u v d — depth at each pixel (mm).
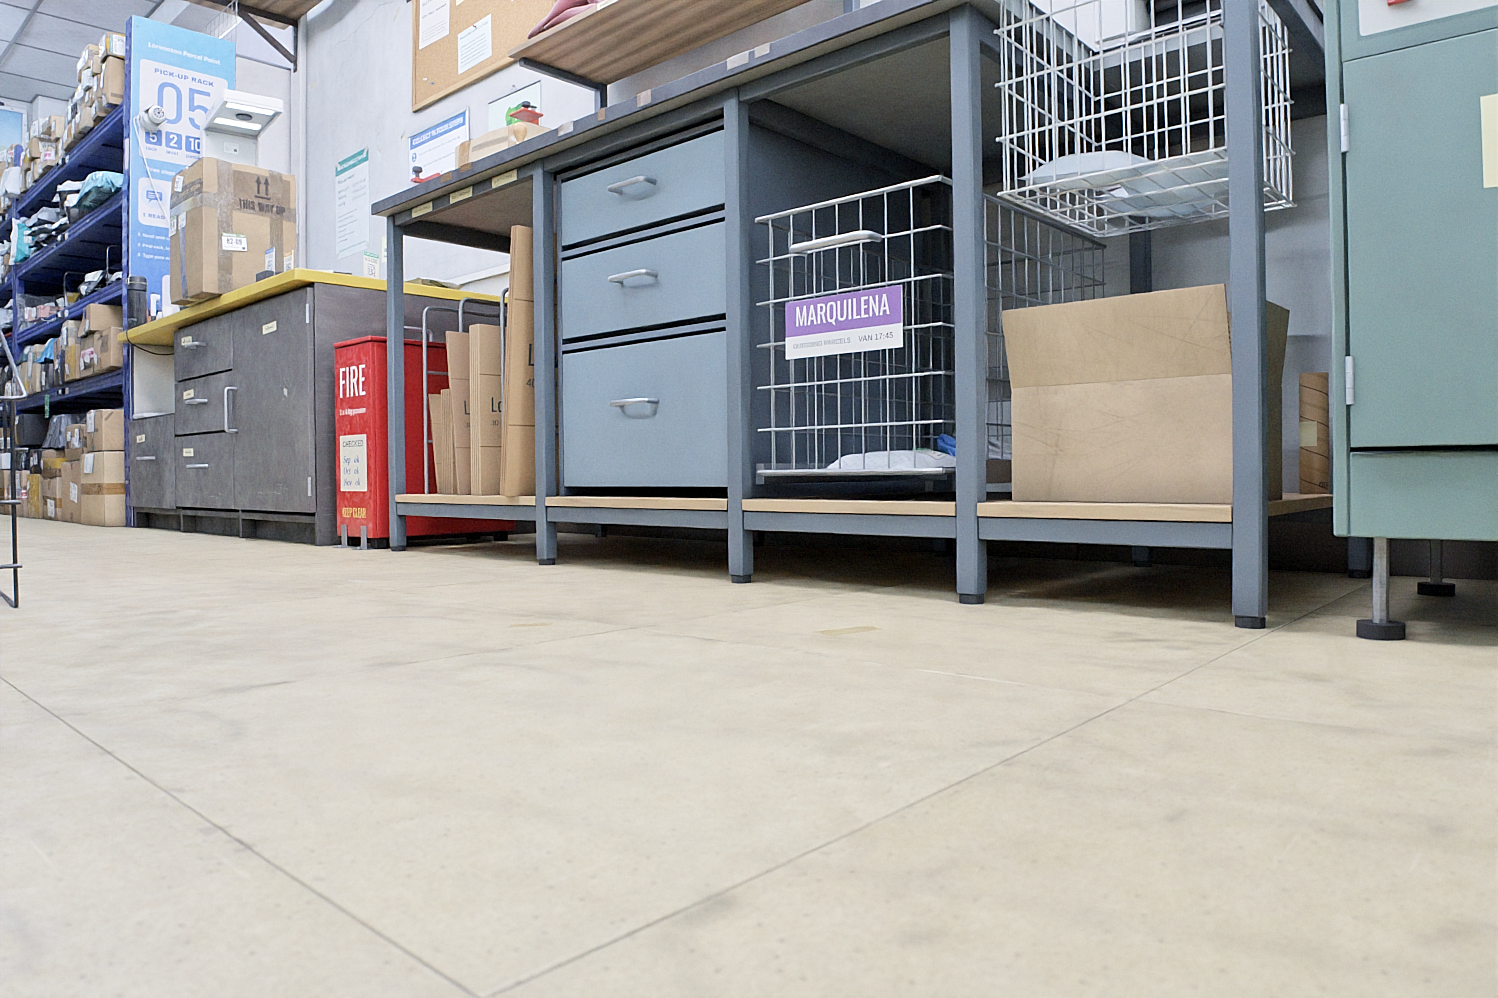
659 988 349
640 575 1805
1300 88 1640
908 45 1423
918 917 404
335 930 394
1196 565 1846
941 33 1382
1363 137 994
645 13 2455
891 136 1901
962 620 1218
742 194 1646
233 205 2947
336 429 2599
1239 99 1109
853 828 509
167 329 3383
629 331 1949
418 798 561
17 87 6935
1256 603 1109
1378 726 682
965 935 387
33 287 5579
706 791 572
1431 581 1376
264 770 613
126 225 3735
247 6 4227
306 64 4401
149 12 5887
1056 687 834
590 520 1918
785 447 1784
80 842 485
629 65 2775
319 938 387
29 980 347
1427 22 963
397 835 502
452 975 358
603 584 1662
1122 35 1601
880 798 556
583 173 1973
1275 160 1743
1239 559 1121
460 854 477
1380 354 990
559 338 2023
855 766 618
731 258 1648
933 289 2134
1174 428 1235
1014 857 466
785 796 561
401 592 1569
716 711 766
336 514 2665
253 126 3802
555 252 2096
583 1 2537
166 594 1552
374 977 356
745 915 409
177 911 409
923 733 693
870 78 1615
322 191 4294
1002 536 1330
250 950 375
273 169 4447
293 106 4427
